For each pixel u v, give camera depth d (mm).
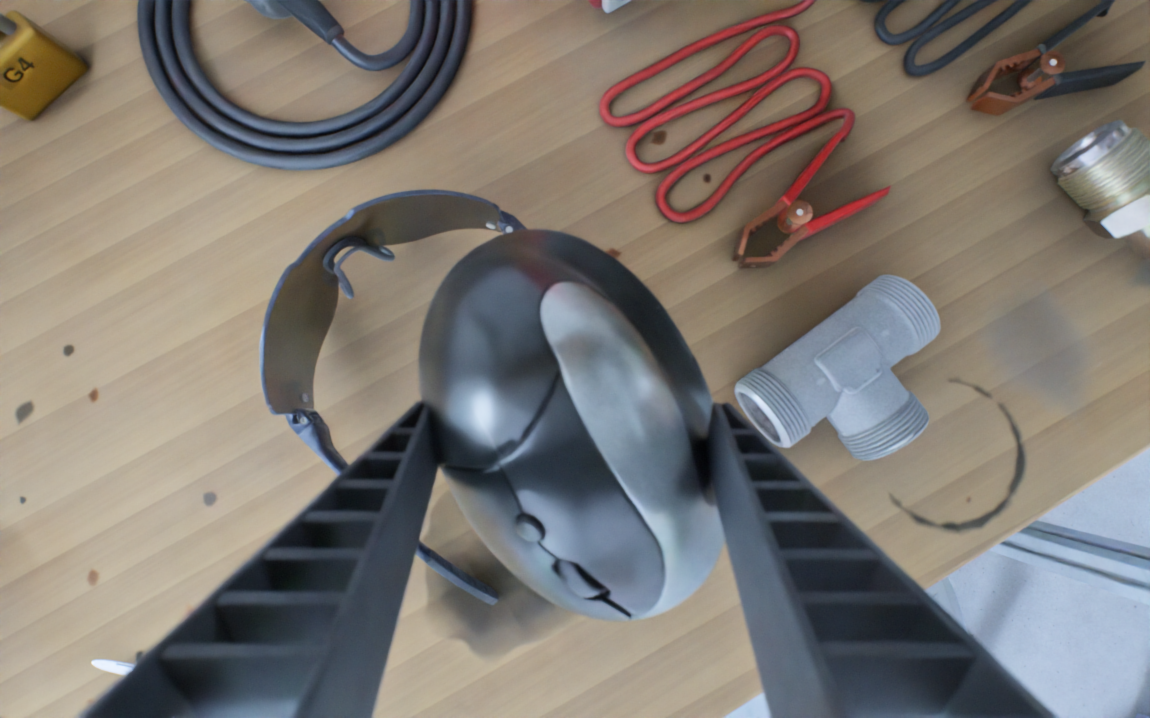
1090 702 1075
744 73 290
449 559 270
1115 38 292
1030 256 283
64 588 269
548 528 124
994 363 279
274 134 283
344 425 275
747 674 267
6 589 269
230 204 284
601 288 156
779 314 280
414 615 269
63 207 283
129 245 282
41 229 282
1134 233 264
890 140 287
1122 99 289
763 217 269
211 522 272
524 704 266
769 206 284
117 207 283
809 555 101
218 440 275
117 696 78
